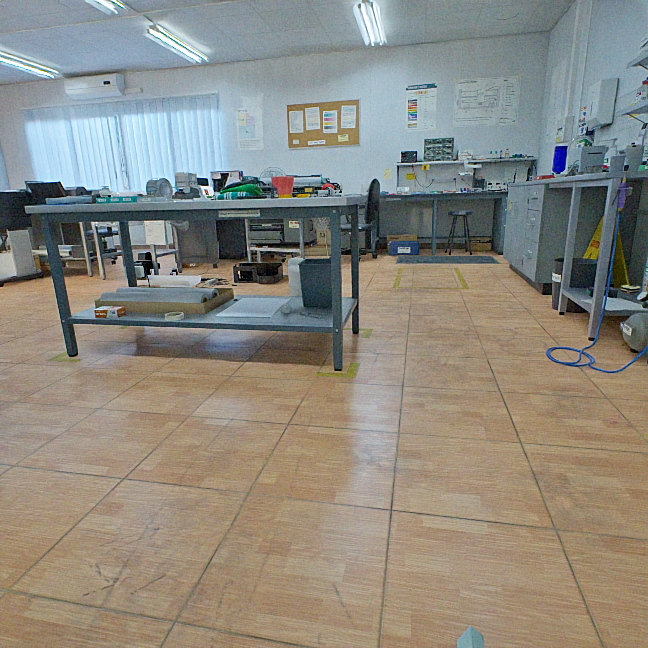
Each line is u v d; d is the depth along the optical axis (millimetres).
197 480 1315
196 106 6708
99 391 1958
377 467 1352
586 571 963
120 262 6161
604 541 1043
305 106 6456
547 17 5184
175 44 5484
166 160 7054
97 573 995
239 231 5986
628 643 808
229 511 1181
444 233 6548
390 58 6070
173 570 997
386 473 1322
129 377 2105
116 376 2121
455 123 6119
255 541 1075
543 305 3195
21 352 2509
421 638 828
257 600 917
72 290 4265
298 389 1918
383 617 872
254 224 4383
